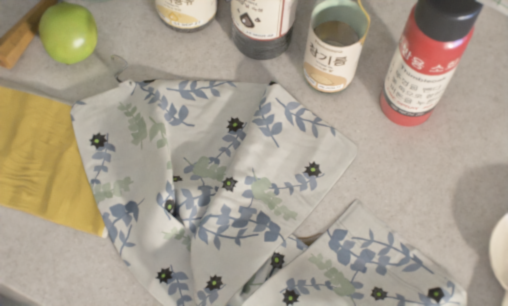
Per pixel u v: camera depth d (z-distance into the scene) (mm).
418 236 924
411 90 893
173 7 964
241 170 931
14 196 929
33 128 961
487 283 904
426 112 943
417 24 806
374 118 979
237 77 997
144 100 967
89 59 1003
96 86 989
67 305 887
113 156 945
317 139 965
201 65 1002
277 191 936
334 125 975
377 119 979
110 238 916
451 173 954
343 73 938
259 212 915
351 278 895
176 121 970
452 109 985
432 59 827
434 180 950
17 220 923
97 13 1028
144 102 966
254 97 984
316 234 922
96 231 915
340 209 934
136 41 1014
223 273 869
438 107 986
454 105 988
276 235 897
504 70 1007
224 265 874
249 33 951
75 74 995
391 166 956
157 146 929
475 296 898
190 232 903
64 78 992
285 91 977
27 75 993
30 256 907
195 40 1016
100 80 992
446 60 828
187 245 908
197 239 890
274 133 957
